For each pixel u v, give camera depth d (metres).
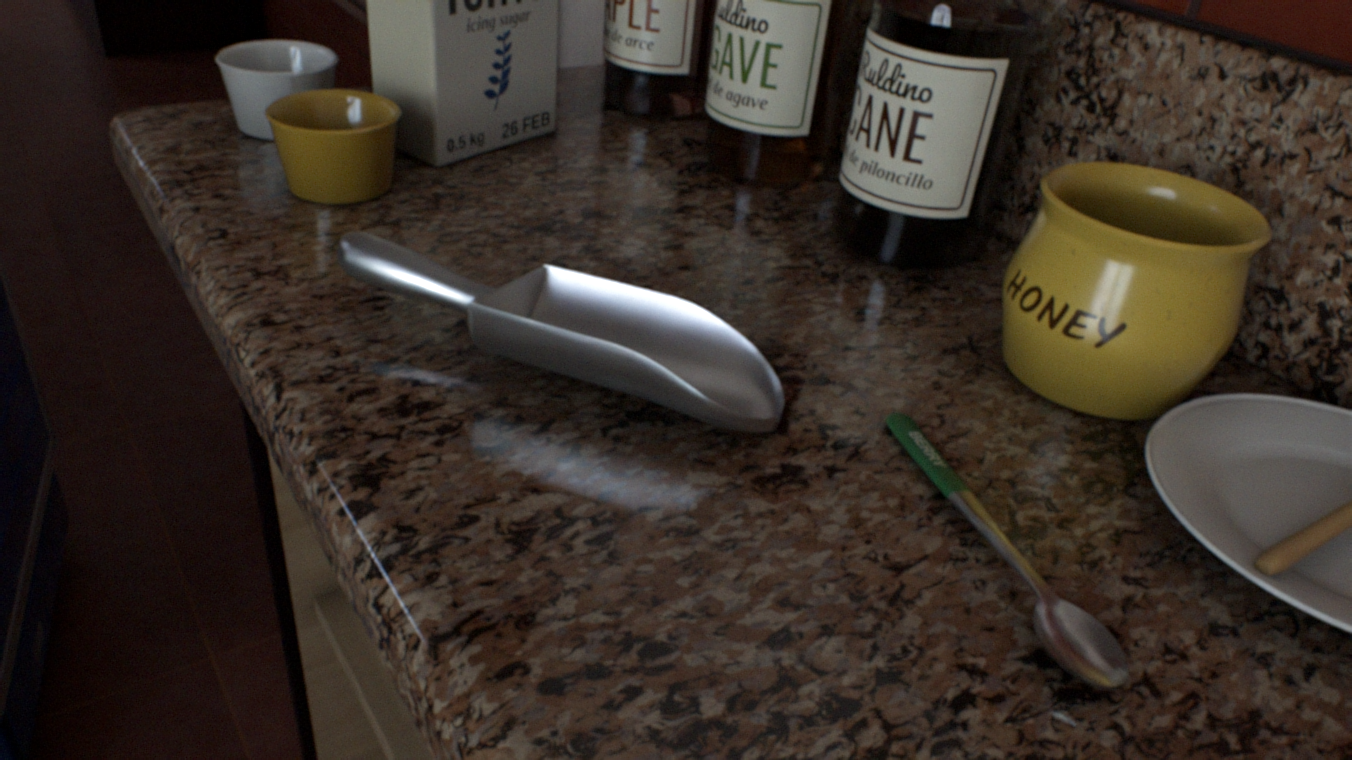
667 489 0.395
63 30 3.795
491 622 0.331
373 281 0.468
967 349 0.507
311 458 0.400
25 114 3.072
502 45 0.644
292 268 0.518
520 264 0.543
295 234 0.550
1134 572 0.378
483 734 0.297
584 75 0.834
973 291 0.562
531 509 0.379
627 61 0.736
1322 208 0.471
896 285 0.560
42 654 1.312
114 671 1.403
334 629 0.911
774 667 0.325
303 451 0.405
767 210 0.632
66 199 2.614
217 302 0.496
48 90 3.258
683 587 0.351
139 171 0.619
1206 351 0.435
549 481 0.393
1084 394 0.456
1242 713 0.325
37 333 2.086
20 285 2.239
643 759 0.292
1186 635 0.353
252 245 0.536
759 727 0.305
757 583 0.356
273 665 1.435
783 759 0.296
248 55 0.676
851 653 0.333
